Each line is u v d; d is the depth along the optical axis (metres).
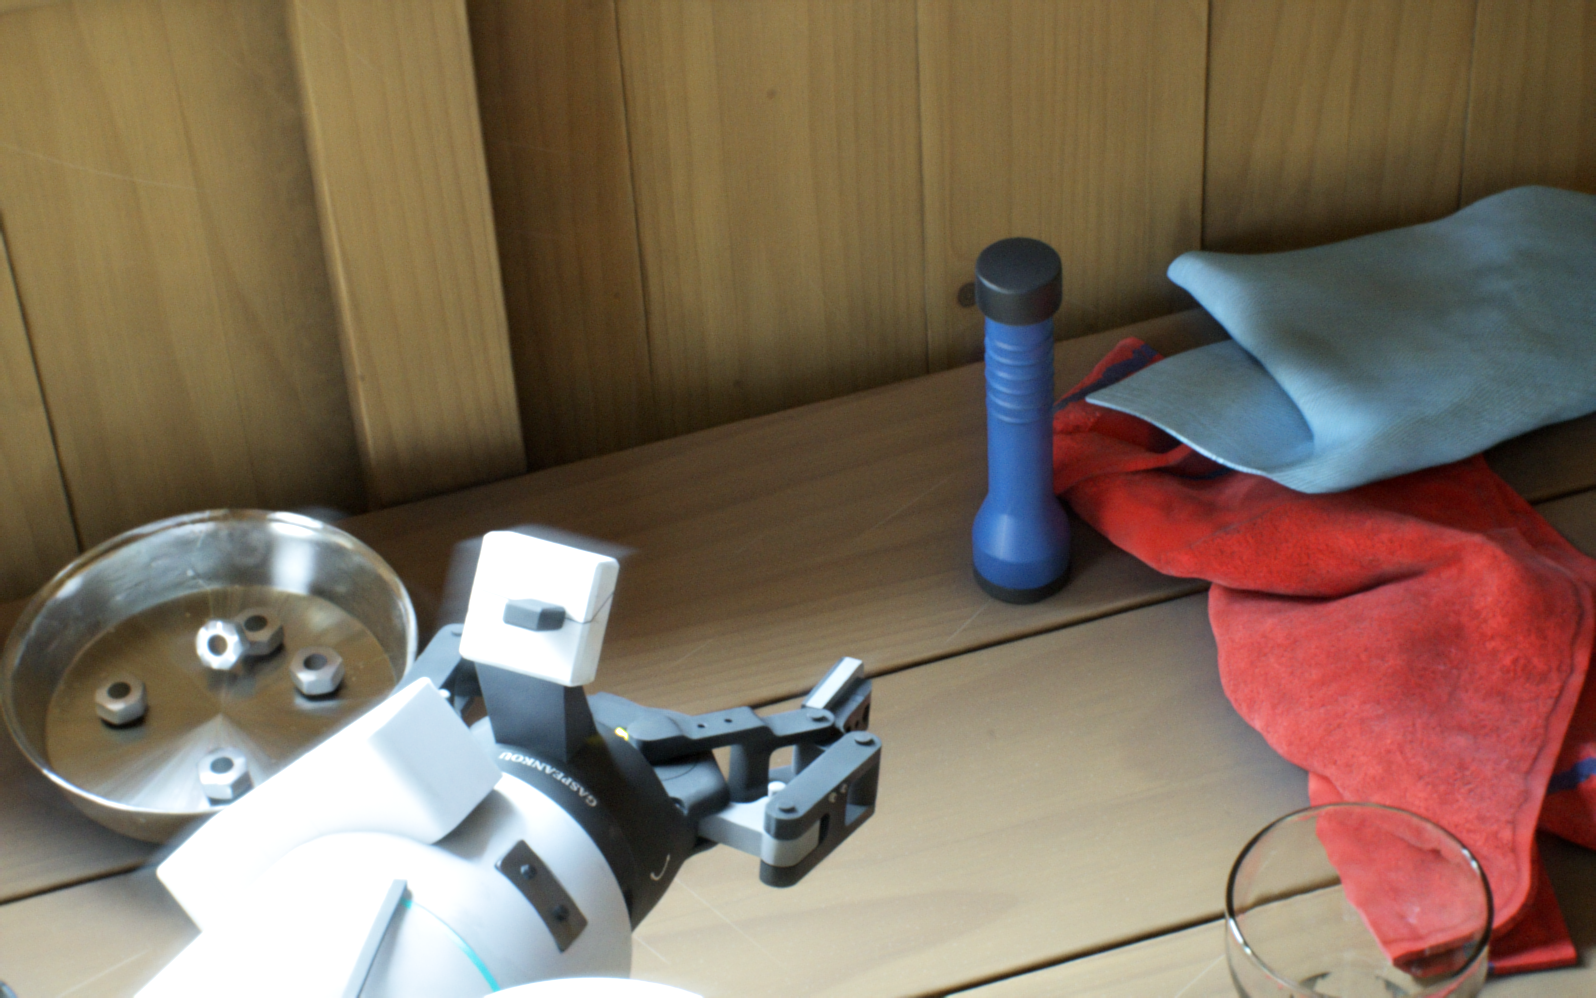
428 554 1.518
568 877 1.088
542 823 1.094
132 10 1.404
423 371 1.503
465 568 1.512
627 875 1.133
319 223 1.486
